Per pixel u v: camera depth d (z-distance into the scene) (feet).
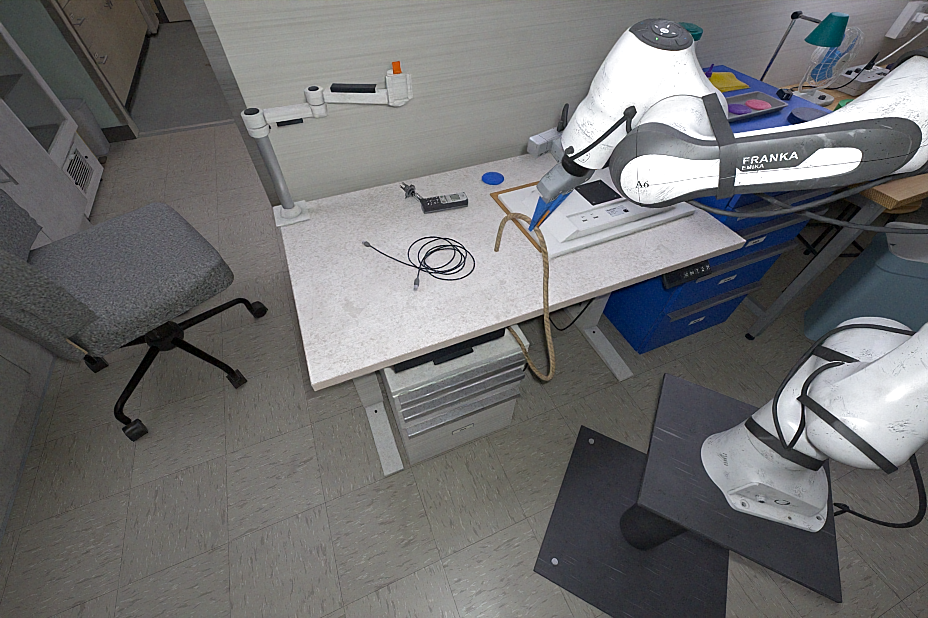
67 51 8.286
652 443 2.813
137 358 5.608
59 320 3.386
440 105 3.930
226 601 3.818
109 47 10.348
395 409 3.615
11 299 3.065
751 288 5.188
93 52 9.325
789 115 3.932
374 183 4.256
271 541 4.142
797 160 1.256
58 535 4.182
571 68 4.194
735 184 1.391
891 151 1.151
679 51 1.448
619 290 5.561
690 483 2.638
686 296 4.744
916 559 4.075
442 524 4.248
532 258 3.401
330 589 3.878
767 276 6.723
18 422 4.748
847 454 1.675
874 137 1.145
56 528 4.224
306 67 3.274
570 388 5.319
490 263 3.358
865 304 5.133
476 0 3.406
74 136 7.840
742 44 4.849
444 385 3.394
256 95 3.278
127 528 4.222
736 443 2.468
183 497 4.420
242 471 4.602
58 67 8.401
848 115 1.184
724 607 3.771
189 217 7.726
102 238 4.476
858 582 3.943
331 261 3.366
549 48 3.950
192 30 15.357
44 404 5.148
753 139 1.290
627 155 1.501
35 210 5.819
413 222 3.721
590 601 3.791
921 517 1.854
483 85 3.955
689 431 2.872
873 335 1.875
